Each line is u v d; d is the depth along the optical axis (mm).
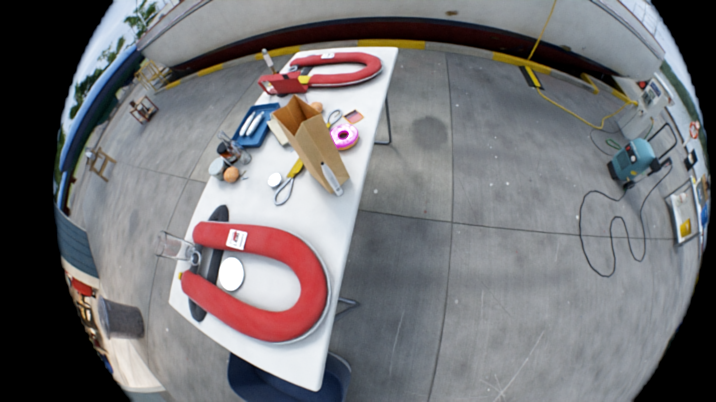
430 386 806
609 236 1036
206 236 477
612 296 817
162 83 3369
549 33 1567
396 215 1296
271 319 378
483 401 704
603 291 860
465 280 1071
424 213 1281
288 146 659
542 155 1426
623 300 764
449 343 913
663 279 627
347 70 856
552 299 934
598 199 1192
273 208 553
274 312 396
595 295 867
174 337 872
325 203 550
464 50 2138
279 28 2172
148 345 755
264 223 533
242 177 615
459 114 1669
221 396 698
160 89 3143
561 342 783
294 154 640
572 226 1130
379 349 928
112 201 1639
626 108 1794
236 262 472
